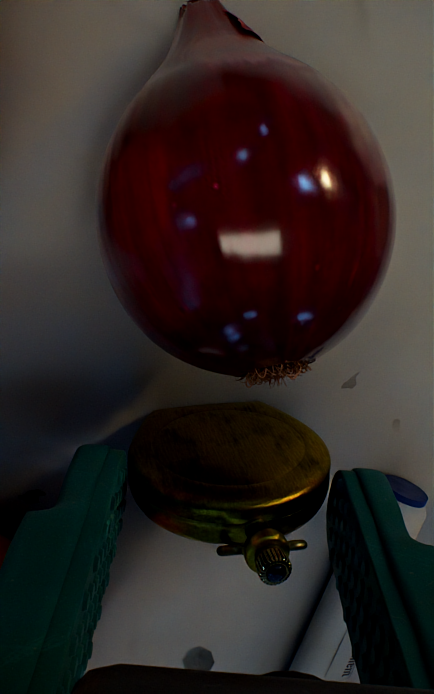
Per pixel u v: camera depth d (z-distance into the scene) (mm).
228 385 167
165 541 179
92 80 136
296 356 110
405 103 153
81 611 94
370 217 102
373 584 104
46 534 104
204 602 189
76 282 149
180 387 164
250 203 94
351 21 144
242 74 100
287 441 145
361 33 145
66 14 131
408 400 181
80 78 135
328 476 137
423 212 163
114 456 130
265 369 113
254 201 94
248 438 146
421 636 91
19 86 133
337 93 106
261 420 155
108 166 109
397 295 169
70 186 142
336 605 184
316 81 104
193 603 188
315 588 197
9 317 149
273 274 96
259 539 116
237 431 149
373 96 150
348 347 171
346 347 171
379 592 100
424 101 154
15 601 90
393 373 177
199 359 112
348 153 100
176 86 103
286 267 96
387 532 113
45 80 134
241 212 94
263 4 138
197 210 95
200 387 165
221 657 197
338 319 106
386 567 105
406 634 92
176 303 102
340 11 142
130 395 162
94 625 107
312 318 103
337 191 97
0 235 142
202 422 154
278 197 94
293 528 129
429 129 156
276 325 101
